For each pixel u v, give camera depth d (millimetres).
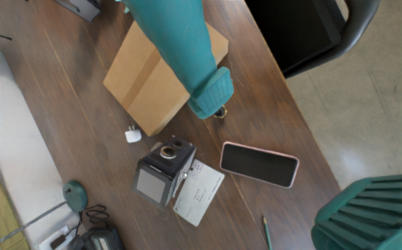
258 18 276
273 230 260
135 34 250
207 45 65
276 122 228
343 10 694
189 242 346
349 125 758
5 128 494
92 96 395
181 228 349
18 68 535
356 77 716
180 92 234
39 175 517
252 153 241
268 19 250
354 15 140
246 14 219
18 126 526
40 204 487
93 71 376
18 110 546
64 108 460
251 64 228
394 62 658
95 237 439
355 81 720
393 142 704
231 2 224
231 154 255
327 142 807
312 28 181
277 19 231
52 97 477
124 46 264
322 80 770
